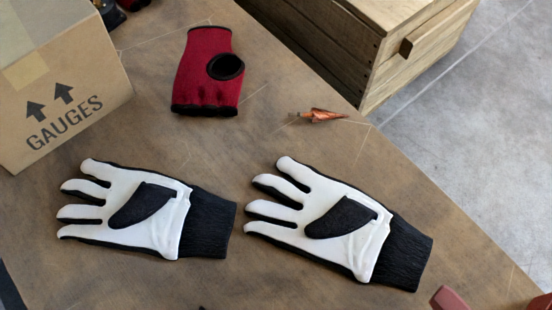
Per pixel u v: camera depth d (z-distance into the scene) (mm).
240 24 699
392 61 681
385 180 572
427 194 562
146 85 643
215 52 627
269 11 782
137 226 528
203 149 593
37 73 476
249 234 536
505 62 922
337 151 592
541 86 893
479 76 902
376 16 576
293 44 789
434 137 831
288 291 506
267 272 516
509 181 786
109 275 512
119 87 594
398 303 497
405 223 534
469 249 527
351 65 680
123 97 615
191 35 654
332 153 590
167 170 578
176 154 590
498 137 831
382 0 591
